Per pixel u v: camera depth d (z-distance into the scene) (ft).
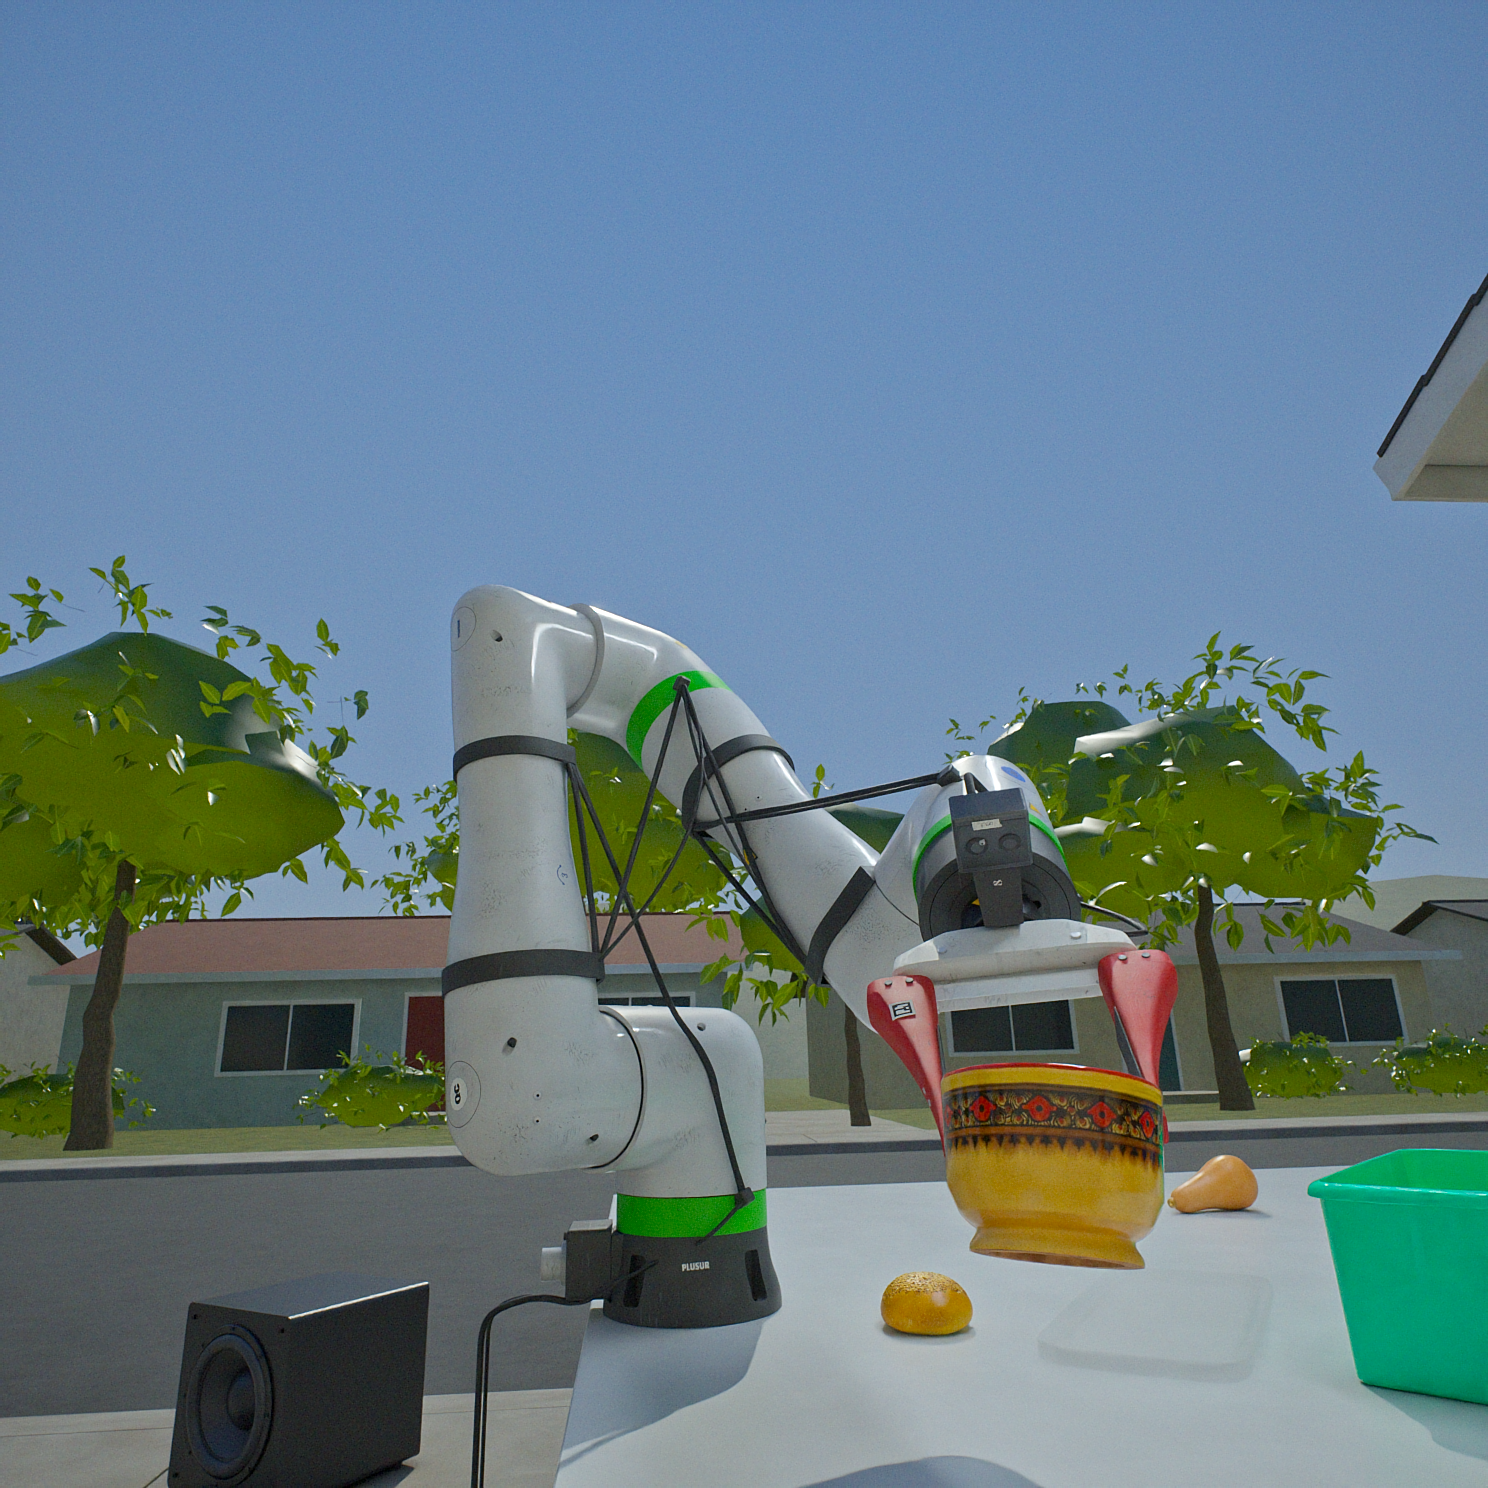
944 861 2.086
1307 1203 4.488
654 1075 2.708
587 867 2.847
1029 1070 1.321
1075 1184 1.252
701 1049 2.848
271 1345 7.363
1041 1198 1.261
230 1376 7.678
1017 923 1.925
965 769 2.457
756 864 2.869
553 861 2.793
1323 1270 3.148
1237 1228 3.916
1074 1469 1.700
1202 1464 1.706
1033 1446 1.804
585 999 2.670
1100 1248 1.249
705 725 3.138
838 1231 4.089
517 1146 2.468
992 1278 3.160
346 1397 7.589
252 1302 7.836
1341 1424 1.869
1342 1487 1.603
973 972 1.876
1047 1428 1.888
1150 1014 1.638
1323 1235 3.725
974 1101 1.354
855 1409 2.018
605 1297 2.807
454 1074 2.551
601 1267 2.827
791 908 2.737
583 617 3.268
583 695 3.235
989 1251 1.327
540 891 2.715
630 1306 2.745
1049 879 2.046
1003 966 1.865
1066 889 2.048
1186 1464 1.708
